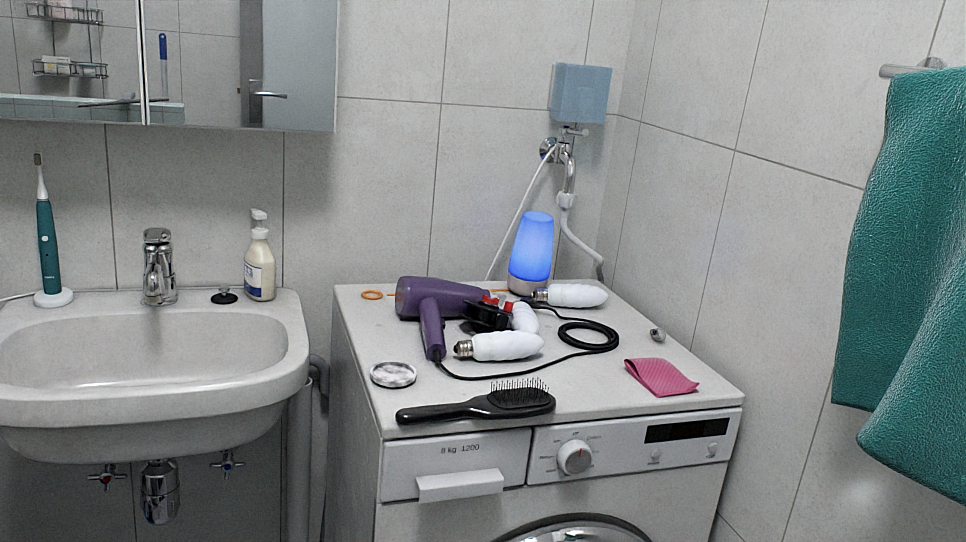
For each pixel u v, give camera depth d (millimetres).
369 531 1009
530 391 990
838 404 869
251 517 1567
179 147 1255
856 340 832
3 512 1386
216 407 1024
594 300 1346
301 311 1295
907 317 796
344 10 1262
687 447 1089
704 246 1230
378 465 936
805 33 1006
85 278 1283
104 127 1207
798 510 1031
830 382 972
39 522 1417
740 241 1142
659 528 1140
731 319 1165
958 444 697
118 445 1021
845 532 951
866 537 920
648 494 1104
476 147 1429
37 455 1009
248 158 1298
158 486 1193
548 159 1480
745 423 1136
